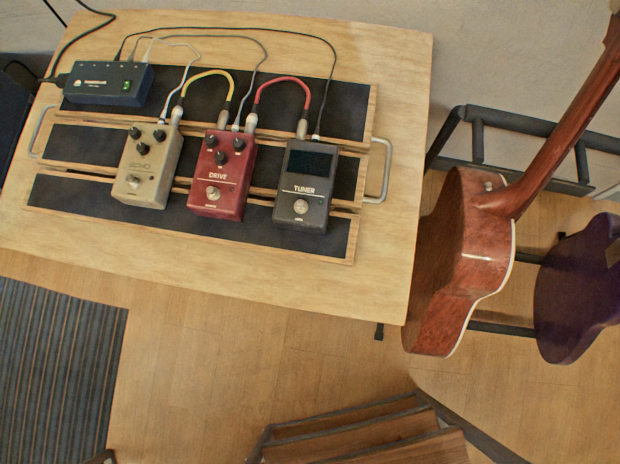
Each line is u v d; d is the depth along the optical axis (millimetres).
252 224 574
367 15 698
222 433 1154
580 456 1079
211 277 592
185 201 586
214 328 1225
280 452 903
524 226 1252
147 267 599
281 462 897
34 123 669
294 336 1210
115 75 604
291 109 611
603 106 783
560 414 1115
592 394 1121
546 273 1048
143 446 1151
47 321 1244
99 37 704
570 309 884
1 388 1197
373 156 622
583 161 549
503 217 681
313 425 1091
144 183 541
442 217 822
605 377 1130
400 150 623
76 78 608
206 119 614
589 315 798
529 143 1027
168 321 1235
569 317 881
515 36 662
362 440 901
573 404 1119
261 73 628
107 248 609
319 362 1190
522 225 1253
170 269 597
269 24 687
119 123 657
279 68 665
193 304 1244
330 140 598
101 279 1273
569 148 524
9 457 1143
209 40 686
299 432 1088
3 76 694
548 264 1046
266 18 691
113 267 602
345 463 693
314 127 602
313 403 1164
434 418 905
